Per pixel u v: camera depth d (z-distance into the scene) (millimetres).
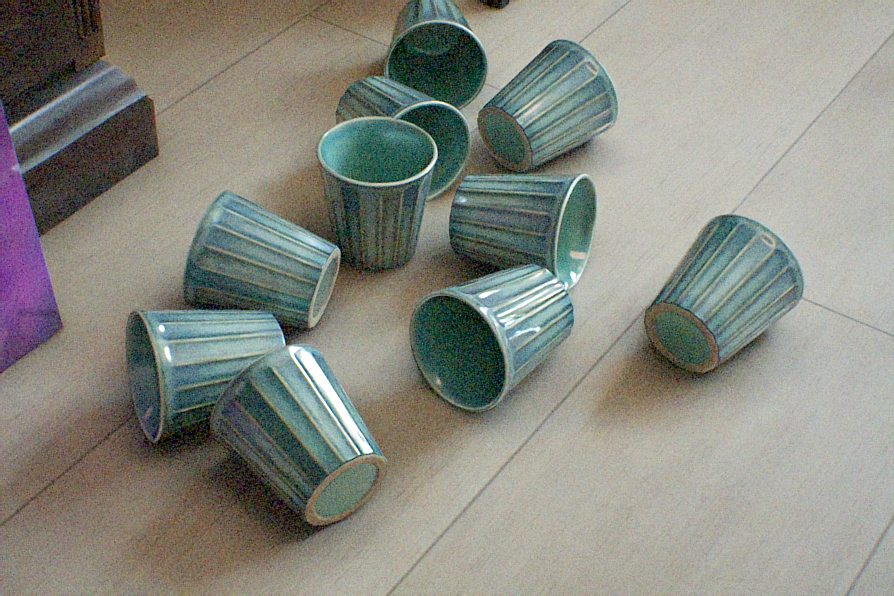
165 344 1057
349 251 1252
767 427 1140
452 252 1283
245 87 1459
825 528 1068
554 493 1084
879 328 1228
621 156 1394
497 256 1227
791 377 1182
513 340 1098
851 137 1429
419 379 1167
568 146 1361
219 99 1442
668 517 1071
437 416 1138
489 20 1566
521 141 1332
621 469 1103
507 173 1369
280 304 1165
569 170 1375
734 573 1035
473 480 1091
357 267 1264
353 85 1351
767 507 1081
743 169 1385
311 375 1046
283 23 1548
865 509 1082
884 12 1604
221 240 1158
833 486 1098
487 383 1151
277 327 1107
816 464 1113
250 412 1032
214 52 1503
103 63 1300
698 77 1498
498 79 1484
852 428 1142
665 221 1324
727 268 1152
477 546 1045
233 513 1060
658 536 1057
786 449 1124
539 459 1108
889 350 1209
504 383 1098
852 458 1119
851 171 1388
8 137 1092
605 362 1187
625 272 1270
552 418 1140
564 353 1194
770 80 1498
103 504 1063
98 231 1288
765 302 1159
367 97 1323
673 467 1107
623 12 1587
